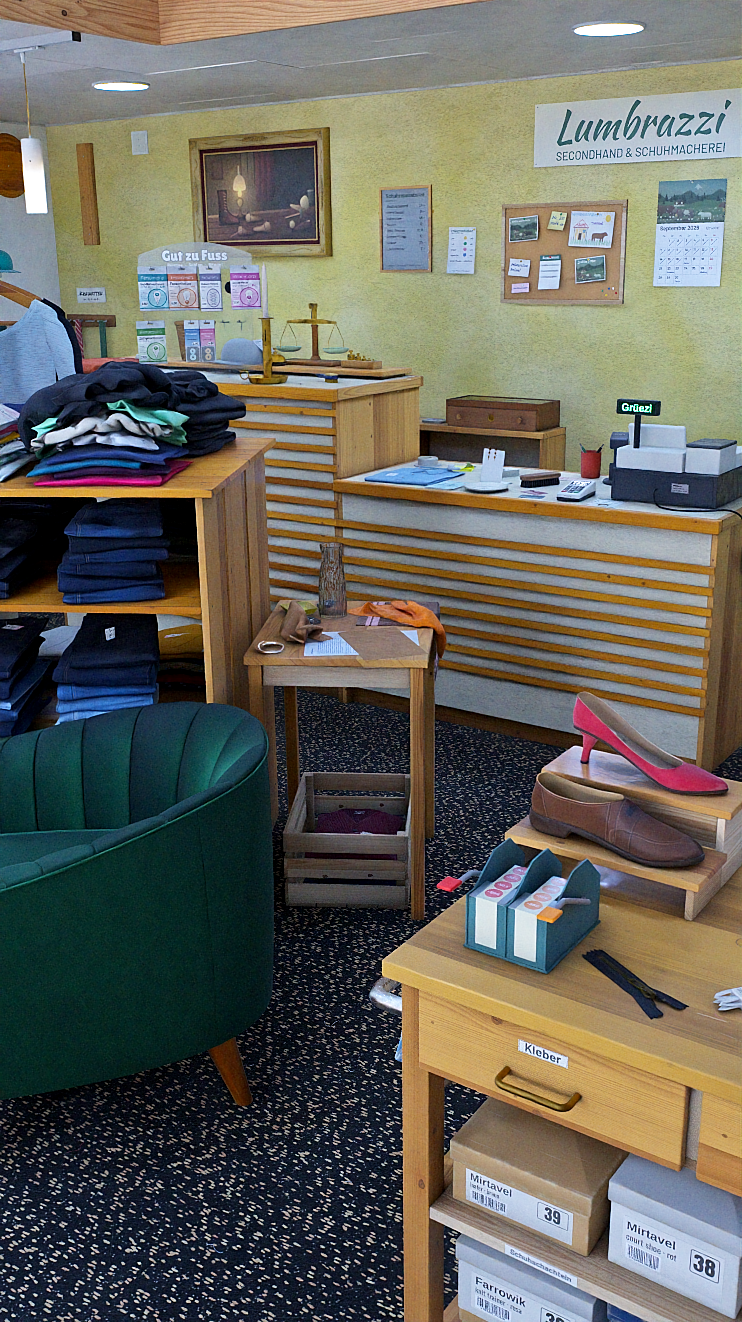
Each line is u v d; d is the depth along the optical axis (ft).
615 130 17.904
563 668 14.532
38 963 7.696
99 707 10.390
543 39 15.247
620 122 17.834
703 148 17.285
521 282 19.348
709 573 13.227
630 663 14.027
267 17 14.187
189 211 22.672
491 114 18.943
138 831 7.726
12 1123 8.625
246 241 22.057
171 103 21.084
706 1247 5.317
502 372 19.969
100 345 24.460
